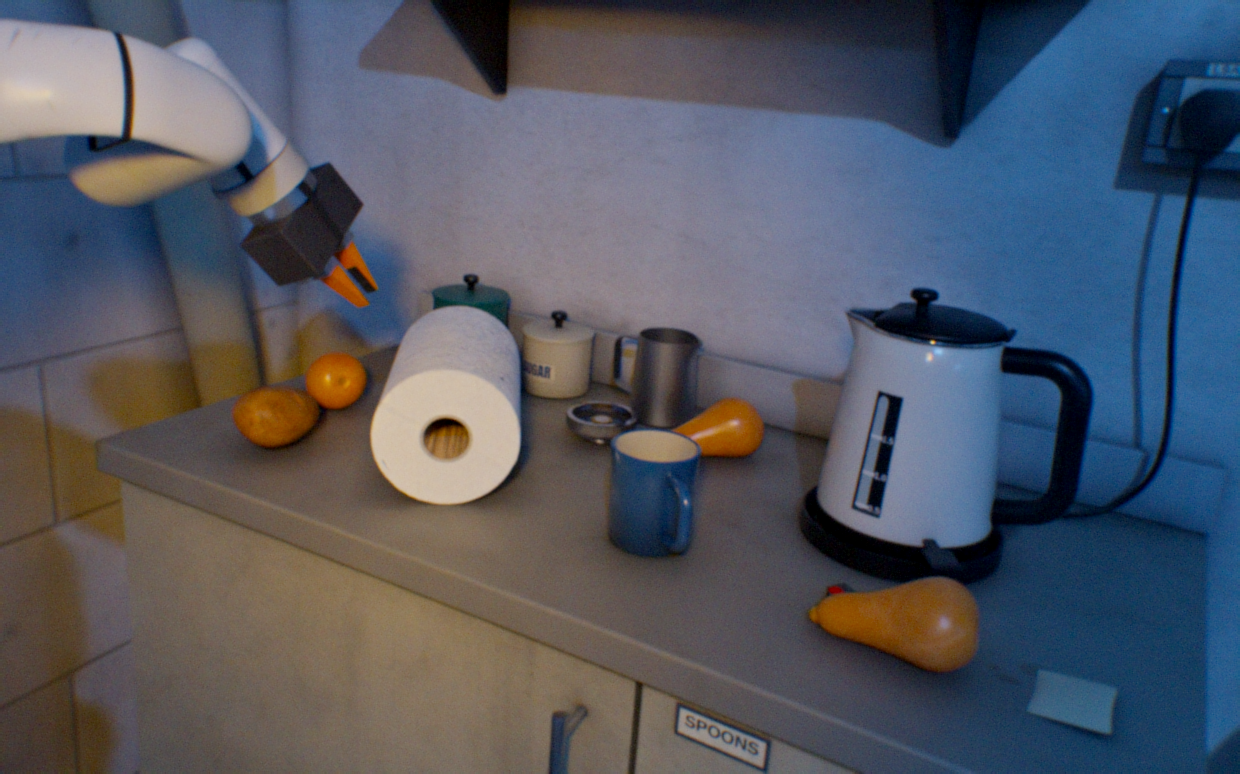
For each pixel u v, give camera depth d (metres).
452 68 1.351
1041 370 0.845
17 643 1.323
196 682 1.098
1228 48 0.929
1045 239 1.038
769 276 1.196
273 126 0.847
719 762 0.773
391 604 0.916
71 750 1.432
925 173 1.080
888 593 0.759
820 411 1.181
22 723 1.357
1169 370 0.958
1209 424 1.006
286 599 0.990
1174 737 0.703
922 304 0.886
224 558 1.023
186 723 1.125
